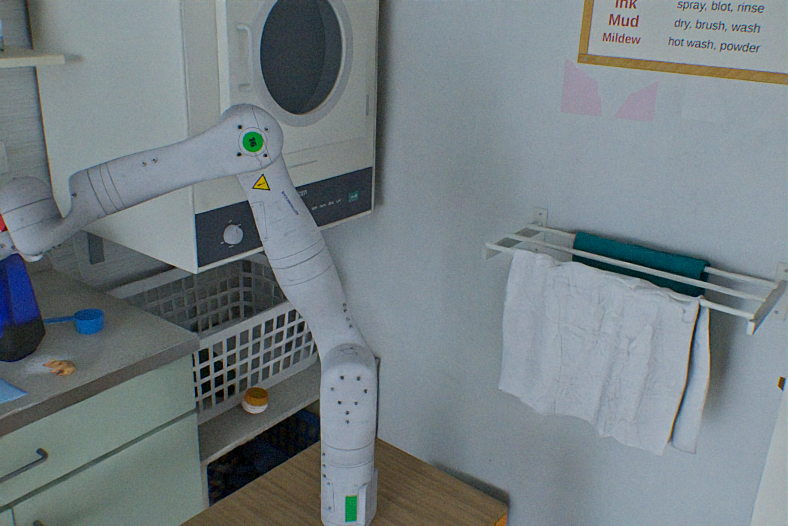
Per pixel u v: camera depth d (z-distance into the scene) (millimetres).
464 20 1778
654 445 1469
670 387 1429
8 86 1728
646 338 1411
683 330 1373
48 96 1746
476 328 2002
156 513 1640
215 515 1333
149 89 1507
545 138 1733
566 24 1631
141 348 1522
